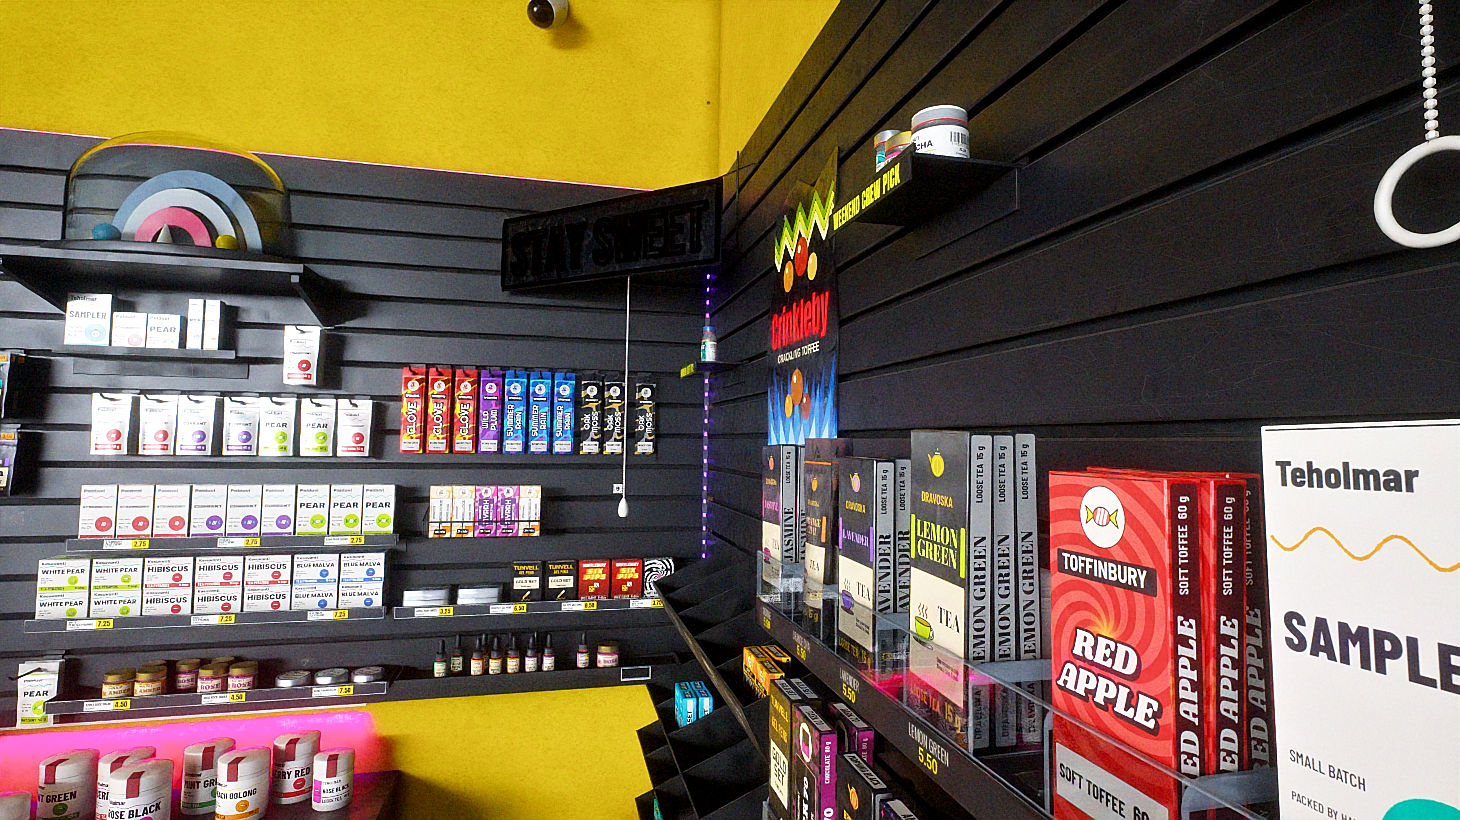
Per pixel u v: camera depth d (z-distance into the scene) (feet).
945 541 1.338
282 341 5.304
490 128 5.814
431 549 5.462
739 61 5.592
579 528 5.782
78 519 4.939
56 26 5.137
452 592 5.480
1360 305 1.166
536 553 5.642
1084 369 1.768
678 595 4.513
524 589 5.404
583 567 5.519
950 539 1.321
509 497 5.304
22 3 5.095
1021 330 2.011
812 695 2.206
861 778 1.663
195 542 4.817
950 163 2.007
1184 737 0.849
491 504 5.271
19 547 4.851
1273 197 1.313
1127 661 0.912
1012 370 2.045
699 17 6.294
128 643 4.966
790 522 2.297
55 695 4.734
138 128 5.221
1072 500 1.014
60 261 4.420
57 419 4.944
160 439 4.944
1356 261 1.223
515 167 5.843
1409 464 0.617
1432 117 1.010
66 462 4.986
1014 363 2.037
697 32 6.281
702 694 4.453
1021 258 2.025
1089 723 0.972
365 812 4.753
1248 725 0.875
